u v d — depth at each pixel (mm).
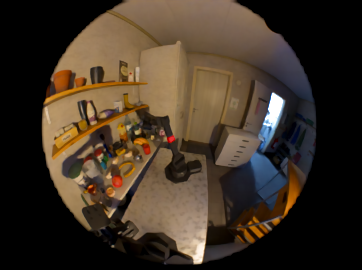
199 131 2298
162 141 942
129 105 756
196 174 553
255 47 468
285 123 1147
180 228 206
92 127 369
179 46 633
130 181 441
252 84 1271
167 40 911
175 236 160
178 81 885
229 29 387
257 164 1497
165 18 364
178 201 362
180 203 350
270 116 2305
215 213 713
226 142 1346
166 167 588
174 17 354
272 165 1302
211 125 2123
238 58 1062
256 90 1128
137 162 612
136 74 735
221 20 283
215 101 1822
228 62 1245
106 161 528
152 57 753
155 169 567
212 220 613
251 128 1562
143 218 232
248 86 1333
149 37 717
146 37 669
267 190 741
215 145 2270
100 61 340
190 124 2247
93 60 270
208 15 261
